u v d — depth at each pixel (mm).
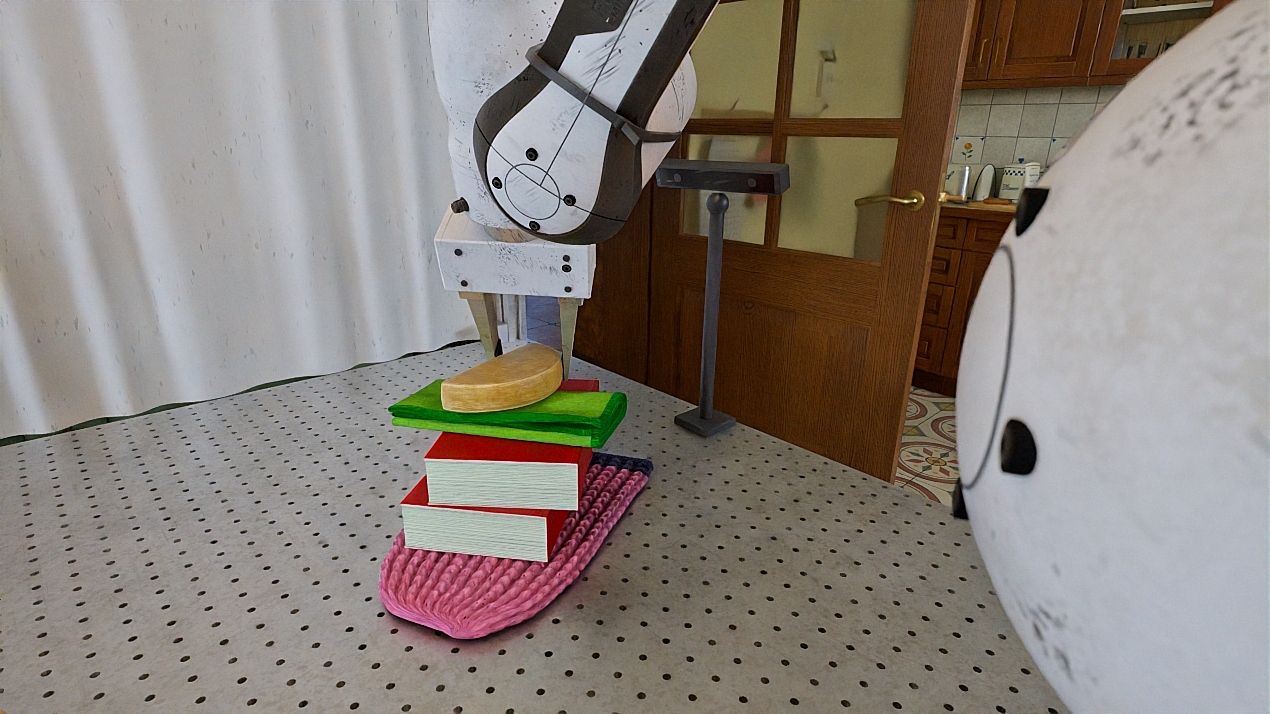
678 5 290
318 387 988
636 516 671
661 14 293
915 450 2660
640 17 295
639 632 515
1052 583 69
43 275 798
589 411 599
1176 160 60
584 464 606
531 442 586
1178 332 55
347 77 954
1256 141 54
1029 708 453
